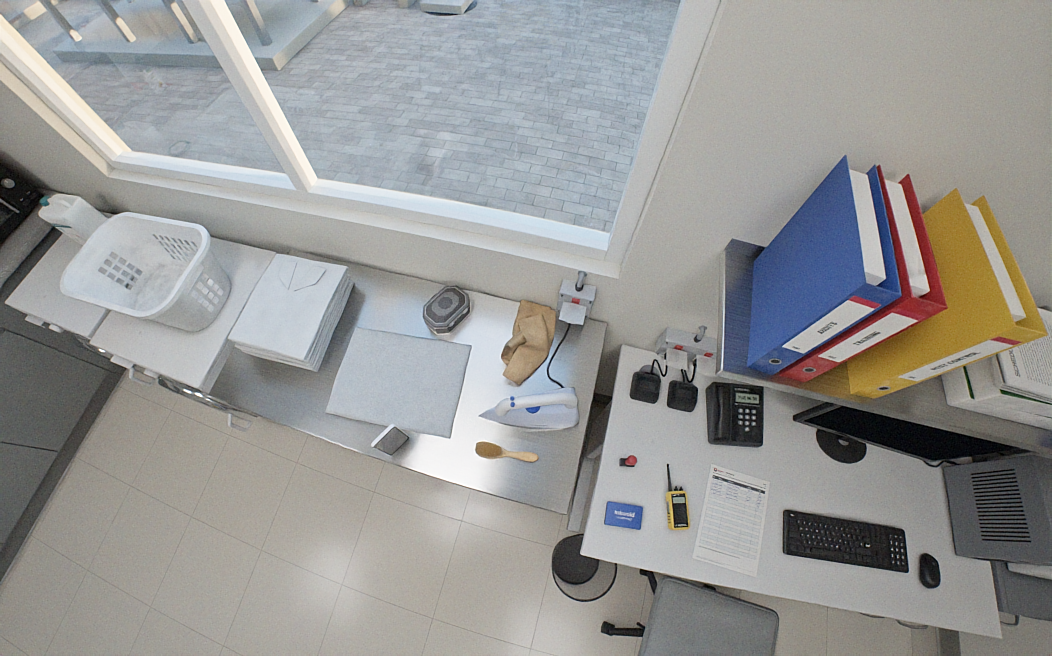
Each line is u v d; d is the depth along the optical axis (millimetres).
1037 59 382
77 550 1638
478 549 1726
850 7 411
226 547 1688
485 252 1140
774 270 728
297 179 1120
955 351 502
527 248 1124
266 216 1274
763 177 669
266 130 957
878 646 1487
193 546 1682
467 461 1095
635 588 1644
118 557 1637
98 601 1543
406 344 1243
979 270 484
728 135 621
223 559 1663
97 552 1641
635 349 1387
